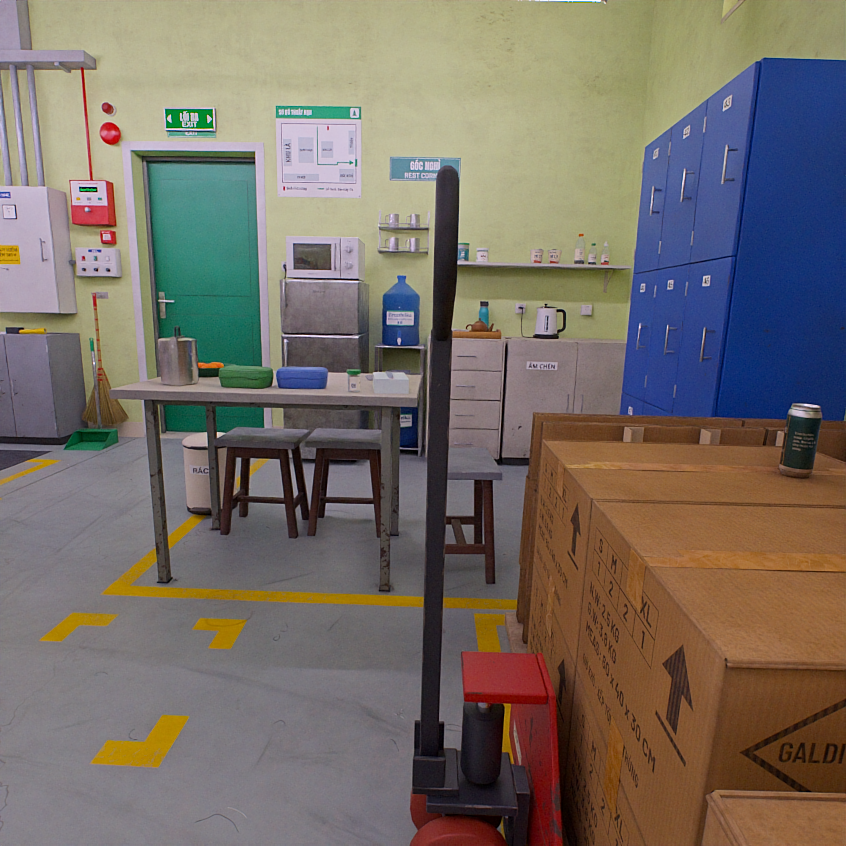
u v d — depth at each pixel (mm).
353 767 1224
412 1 3572
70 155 3821
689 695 511
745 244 1707
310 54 3652
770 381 1791
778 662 453
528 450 3632
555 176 3769
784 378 1788
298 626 1766
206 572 2108
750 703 461
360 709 1405
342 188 3818
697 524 757
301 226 3880
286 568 2158
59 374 3866
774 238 1701
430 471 827
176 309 4196
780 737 468
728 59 2604
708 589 575
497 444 3629
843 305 1736
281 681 1503
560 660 1005
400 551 2335
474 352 3510
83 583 1998
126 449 3856
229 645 1656
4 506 2726
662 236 2257
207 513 2677
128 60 3687
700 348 1910
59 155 3823
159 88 3718
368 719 1371
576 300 3935
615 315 3950
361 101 3704
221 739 1294
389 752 1269
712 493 892
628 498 857
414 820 1026
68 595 1913
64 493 2936
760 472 1017
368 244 3894
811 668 450
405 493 3075
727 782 477
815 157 1650
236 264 4113
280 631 1736
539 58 3622
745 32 2460
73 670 1521
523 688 870
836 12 1884
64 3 3624
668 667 557
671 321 2151
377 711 1399
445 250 608
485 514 2046
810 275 1720
